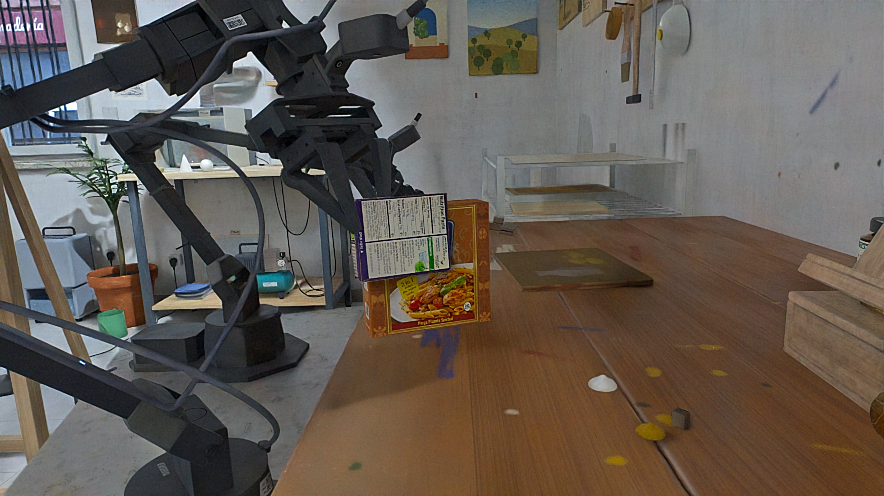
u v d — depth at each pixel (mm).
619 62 1970
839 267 431
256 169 2746
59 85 408
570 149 2833
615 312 619
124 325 2967
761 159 1082
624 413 402
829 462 338
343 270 3293
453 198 3297
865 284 400
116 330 2925
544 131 3211
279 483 336
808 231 945
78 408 846
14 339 378
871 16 793
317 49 496
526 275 753
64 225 3382
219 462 494
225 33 463
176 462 520
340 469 347
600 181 2270
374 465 350
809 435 367
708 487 318
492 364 494
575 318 610
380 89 3187
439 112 3204
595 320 596
